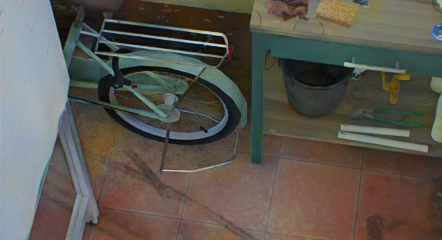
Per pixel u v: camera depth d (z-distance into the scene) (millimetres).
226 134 3477
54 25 2570
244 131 3654
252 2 3514
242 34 3681
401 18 2889
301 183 3530
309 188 3519
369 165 3565
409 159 3575
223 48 3775
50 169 3583
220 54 3810
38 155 2567
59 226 3458
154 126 3674
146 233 3436
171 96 3412
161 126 3673
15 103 2325
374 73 3518
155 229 3444
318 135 3383
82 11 3038
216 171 3564
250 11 3559
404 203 3479
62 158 3607
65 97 2745
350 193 3504
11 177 2338
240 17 3598
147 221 3461
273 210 3474
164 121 3372
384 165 3563
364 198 3493
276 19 2897
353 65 2901
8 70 2245
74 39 3165
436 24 2856
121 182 3548
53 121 2655
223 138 3639
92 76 3469
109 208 3492
